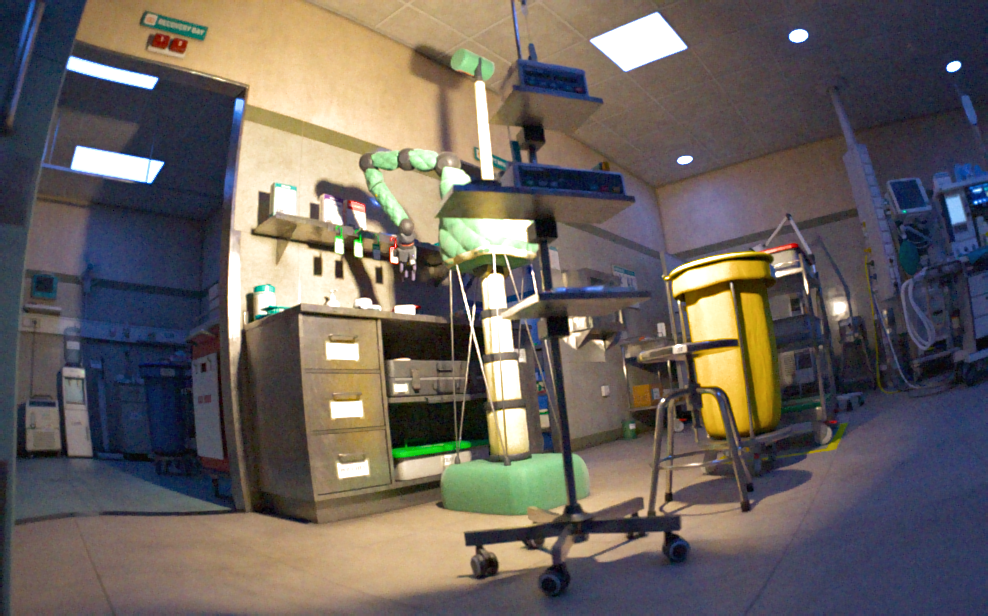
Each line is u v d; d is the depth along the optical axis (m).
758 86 4.508
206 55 2.258
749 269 2.078
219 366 2.375
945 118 4.553
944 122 4.569
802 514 1.248
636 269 5.896
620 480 2.469
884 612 0.515
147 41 1.917
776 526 1.207
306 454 1.915
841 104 4.307
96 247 4.589
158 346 5.196
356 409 2.142
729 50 3.939
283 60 2.700
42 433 3.363
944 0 2.727
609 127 5.211
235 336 2.259
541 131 1.417
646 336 5.299
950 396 2.458
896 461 1.471
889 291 3.921
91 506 1.578
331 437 2.014
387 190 2.418
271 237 2.514
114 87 2.917
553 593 0.997
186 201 5.336
